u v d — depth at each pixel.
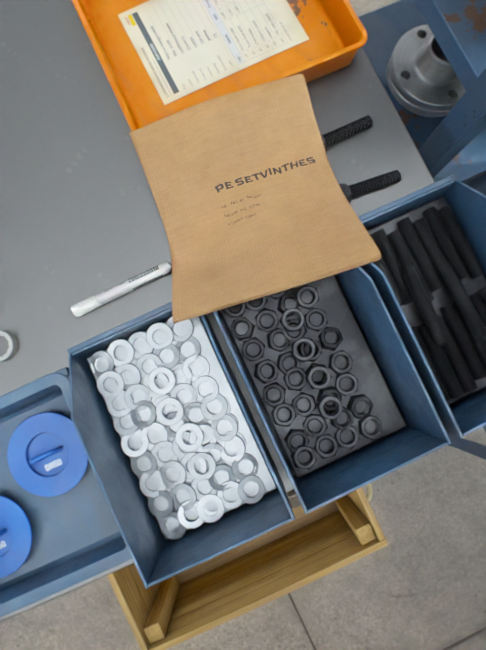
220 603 1.043
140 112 0.553
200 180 0.522
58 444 0.506
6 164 0.551
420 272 0.493
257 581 1.071
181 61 0.559
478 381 0.491
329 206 0.499
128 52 0.561
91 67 0.563
